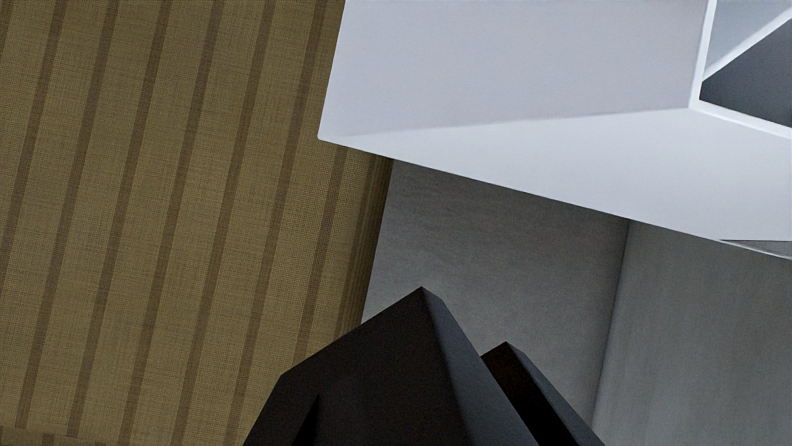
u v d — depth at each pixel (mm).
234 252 1183
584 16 289
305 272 1188
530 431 84
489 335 2734
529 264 2752
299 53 1199
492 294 2740
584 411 2745
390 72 343
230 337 1178
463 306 2733
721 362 2162
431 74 328
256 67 1195
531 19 303
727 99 379
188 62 1190
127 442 1168
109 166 1178
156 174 1181
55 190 1172
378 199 1209
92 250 1172
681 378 2315
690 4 265
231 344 1178
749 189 329
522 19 305
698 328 2287
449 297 2732
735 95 376
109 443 1167
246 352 1179
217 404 1174
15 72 1175
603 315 2759
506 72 306
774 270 2039
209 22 1193
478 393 75
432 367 76
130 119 1182
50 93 1177
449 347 79
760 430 1970
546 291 2752
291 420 84
